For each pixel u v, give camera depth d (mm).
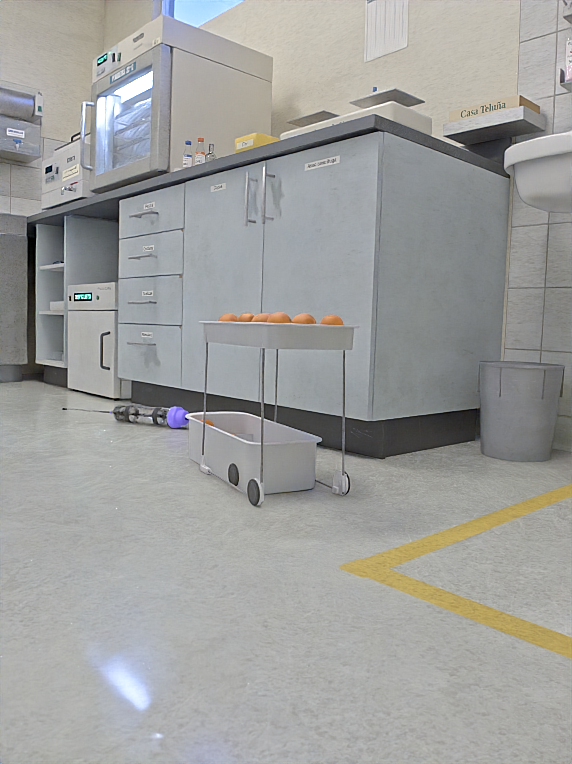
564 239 1922
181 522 1121
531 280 2008
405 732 548
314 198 1775
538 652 694
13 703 567
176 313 2324
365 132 1625
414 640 717
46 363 3319
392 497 1335
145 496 1280
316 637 719
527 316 2023
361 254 1656
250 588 849
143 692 596
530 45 1967
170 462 1599
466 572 927
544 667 661
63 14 3916
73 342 3049
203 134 2491
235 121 2589
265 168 1865
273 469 1325
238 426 1733
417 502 1302
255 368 1998
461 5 2149
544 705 591
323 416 1879
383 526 1136
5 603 771
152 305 2449
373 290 1635
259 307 1972
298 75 2764
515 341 2058
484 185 1946
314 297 1791
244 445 1330
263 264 1949
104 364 2811
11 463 1520
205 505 1232
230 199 2059
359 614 781
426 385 1829
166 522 1118
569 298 1919
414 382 1788
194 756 508
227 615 767
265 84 2676
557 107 1915
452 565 954
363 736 541
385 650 693
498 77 2062
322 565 941
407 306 1734
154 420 2117
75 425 2101
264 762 504
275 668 649
